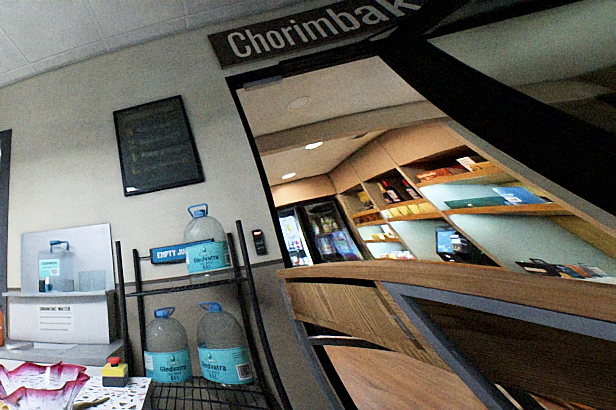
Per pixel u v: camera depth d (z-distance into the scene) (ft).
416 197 8.806
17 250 5.746
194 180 4.917
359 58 4.836
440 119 7.018
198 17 6.122
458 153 7.912
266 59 5.342
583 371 1.863
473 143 6.957
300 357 3.263
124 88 6.449
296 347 3.314
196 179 4.909
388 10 4.650
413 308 1.943
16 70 7.558
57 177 6.137
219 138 5.114
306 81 6.223
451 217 7.894
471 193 7.996
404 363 8.728
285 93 6.674
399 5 4.620
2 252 5.811
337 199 12.477
